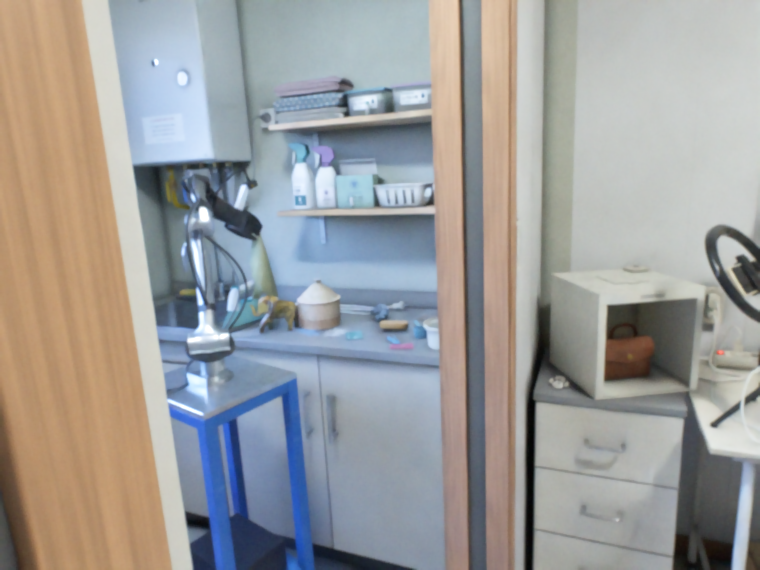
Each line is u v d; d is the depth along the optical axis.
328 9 1.911
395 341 1.597
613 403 1.408
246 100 2.122
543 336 1.875
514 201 1.090
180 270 2.452
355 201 1.885
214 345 1.388
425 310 1.973
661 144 1.609
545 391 1.495
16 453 0.153
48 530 0.163
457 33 1.045
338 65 1.943
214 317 1.426
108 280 0.180
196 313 2.310
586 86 1.651
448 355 1.205
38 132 0.156
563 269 1.799
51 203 0.160
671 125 1.588
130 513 0.192
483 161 1.081
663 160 1.616
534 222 1.577
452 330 1.188
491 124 1.059
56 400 0.164
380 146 1.950
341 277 2.135
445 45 1.059
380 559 1.743
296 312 1.800
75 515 0.171
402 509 1.665
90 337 0.174
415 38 1.817
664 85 1.572
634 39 1.576
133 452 0.193
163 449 0.296
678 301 1.499
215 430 1.251
